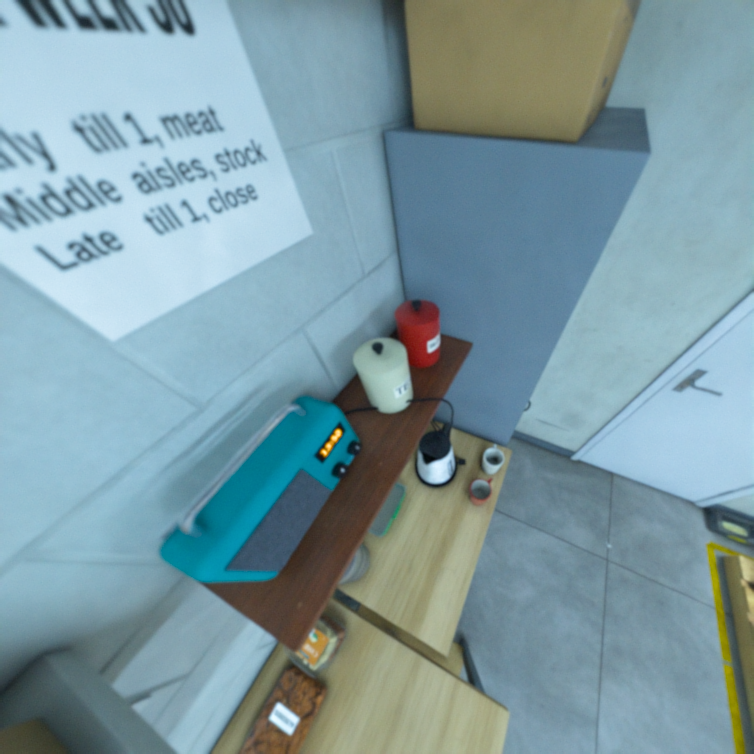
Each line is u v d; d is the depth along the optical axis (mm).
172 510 346
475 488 973
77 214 202
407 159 458
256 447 301
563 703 1257
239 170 284
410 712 644
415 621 748
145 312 255
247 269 328
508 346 687
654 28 576
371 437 518
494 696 1271
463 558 843
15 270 187
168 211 246
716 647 1377
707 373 1106
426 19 346
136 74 204
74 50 179
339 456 417
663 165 720
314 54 314
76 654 290
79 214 203
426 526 900
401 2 396
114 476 279
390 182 499
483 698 659
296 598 364
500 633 1410
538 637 1400
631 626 1428
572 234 442
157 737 254
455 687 670
